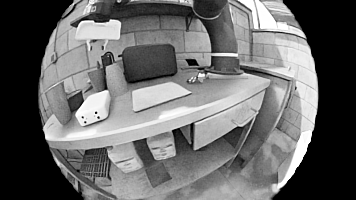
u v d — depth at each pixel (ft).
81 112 0.406
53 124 0.341
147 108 0.622
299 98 1.770
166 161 1.958
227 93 0.763
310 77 0.987
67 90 1.395
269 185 0.990
